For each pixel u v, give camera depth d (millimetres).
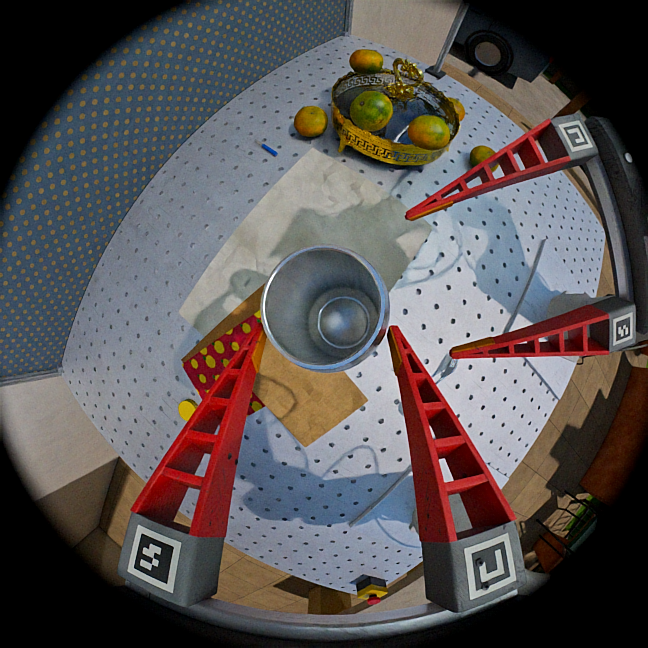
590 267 435
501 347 112
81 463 722
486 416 425
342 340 204
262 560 413
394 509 406
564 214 439
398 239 435
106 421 424
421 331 430
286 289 143
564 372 413
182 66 260
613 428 1097
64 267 334
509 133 446
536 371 417
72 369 430
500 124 447
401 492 407
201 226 437
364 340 207
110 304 433
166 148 411
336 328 204
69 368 428
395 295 432
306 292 178
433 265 434
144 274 434
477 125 446
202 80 330
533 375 429
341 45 457
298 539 416
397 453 424
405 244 435
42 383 399
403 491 407
